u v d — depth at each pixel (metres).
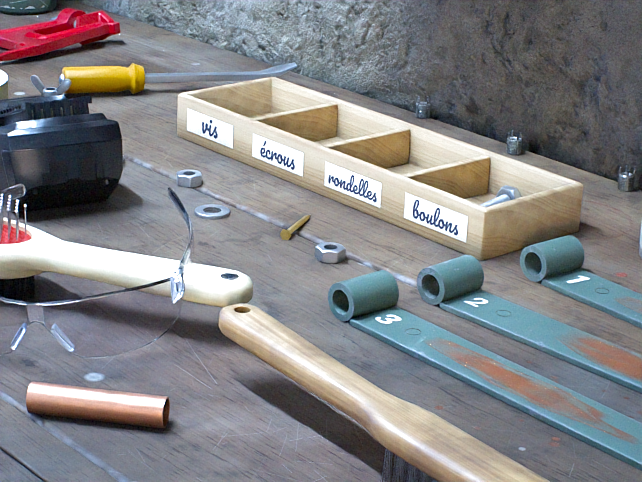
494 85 1.298
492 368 0.865
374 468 0.764
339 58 1.426
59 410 0.793
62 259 0.910
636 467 0.772
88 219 1.072
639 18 1.169
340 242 1.050
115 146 1.077
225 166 1.191
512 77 1.281
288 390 0.840
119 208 1.095
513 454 0.782
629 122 1.198
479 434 0.801
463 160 1.119
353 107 1.232
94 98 1.352
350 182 1.110
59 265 0.912
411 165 1.192
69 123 1.060
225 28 1.548
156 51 1.514
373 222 1.089
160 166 1.185
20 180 1.049
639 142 1.192
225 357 0.876
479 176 1.128
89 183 1.072
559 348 0.895
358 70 1.411
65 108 1.085
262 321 0.824
